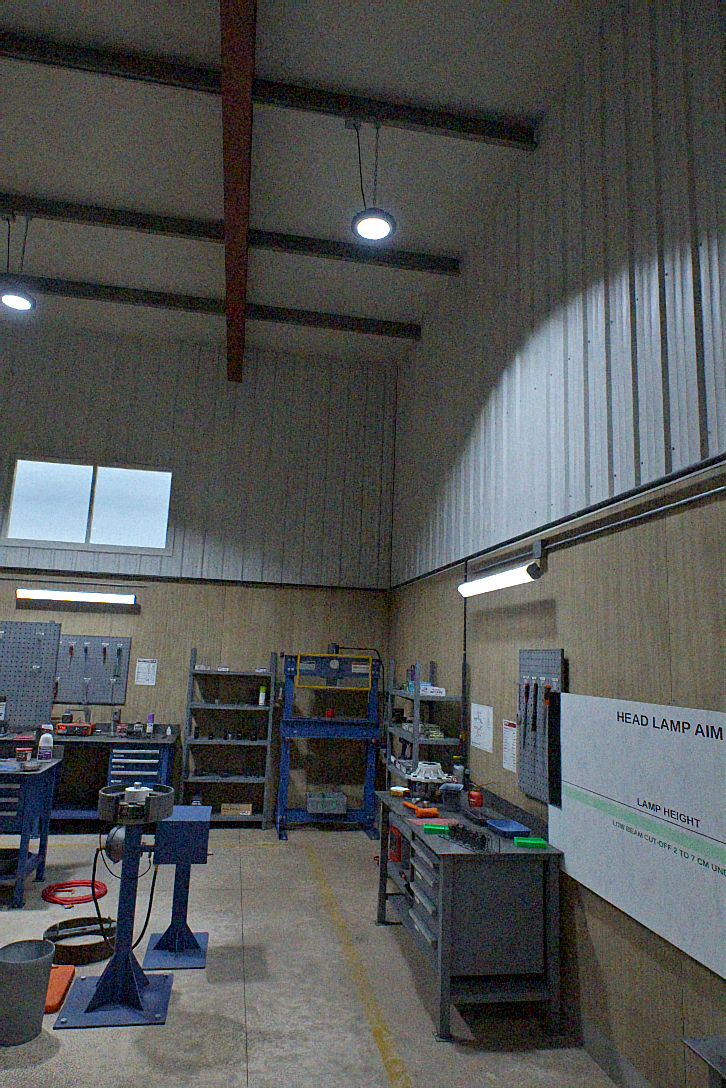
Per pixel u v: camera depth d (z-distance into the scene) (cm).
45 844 528.8
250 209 563.4
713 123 281.8
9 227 552.3
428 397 701.8
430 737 515.0
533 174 468.1
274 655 733.2
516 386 467.2
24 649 550.5
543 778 377.8
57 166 520.5
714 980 244.5
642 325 323.1
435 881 348.8
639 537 310.0
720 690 251.8
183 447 796.2
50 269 667.5
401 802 454.6
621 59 356.6
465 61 414.7
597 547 345.8
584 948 331.3
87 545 763.9
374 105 449.8
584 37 395.9
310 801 701.8
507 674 447.2
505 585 426.8
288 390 829.7
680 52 305.1
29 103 460.7
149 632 754.8
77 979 369.6
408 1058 311.7
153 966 388.6
